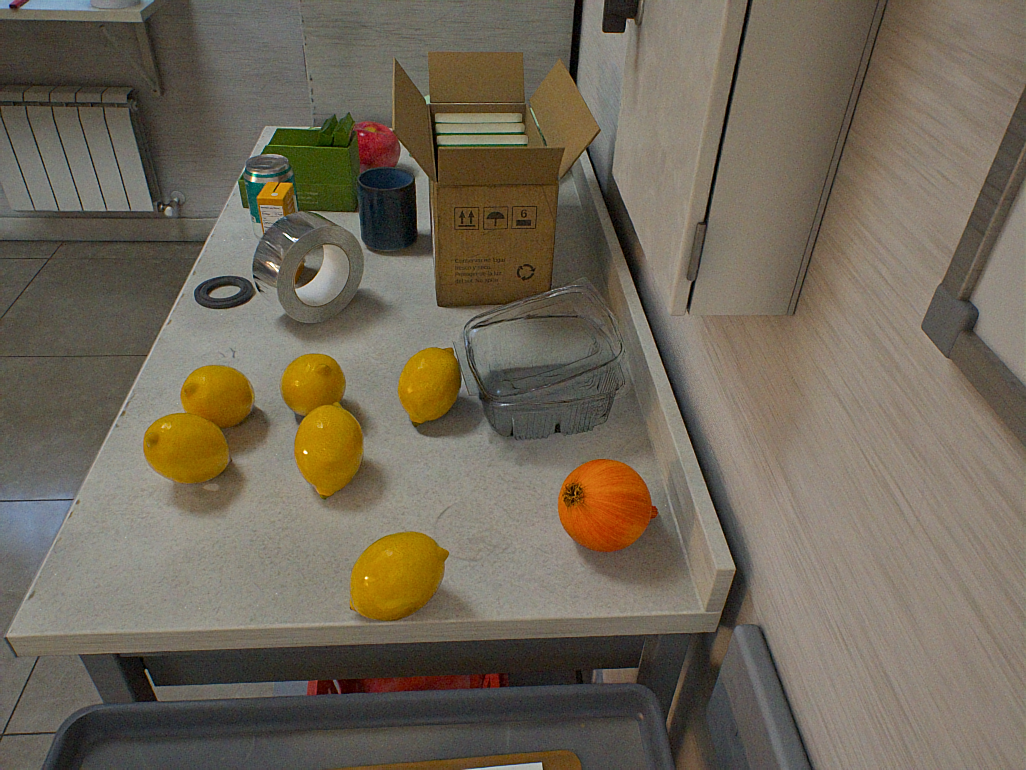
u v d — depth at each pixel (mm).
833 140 471
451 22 1404
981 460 353
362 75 1449
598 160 1274
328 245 965
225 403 761
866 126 448
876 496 442
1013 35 330
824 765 508
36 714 1496
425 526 713
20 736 1461
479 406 850
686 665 813
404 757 587
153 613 630
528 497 746
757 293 533
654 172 573
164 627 620
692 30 479
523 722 612
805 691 535
